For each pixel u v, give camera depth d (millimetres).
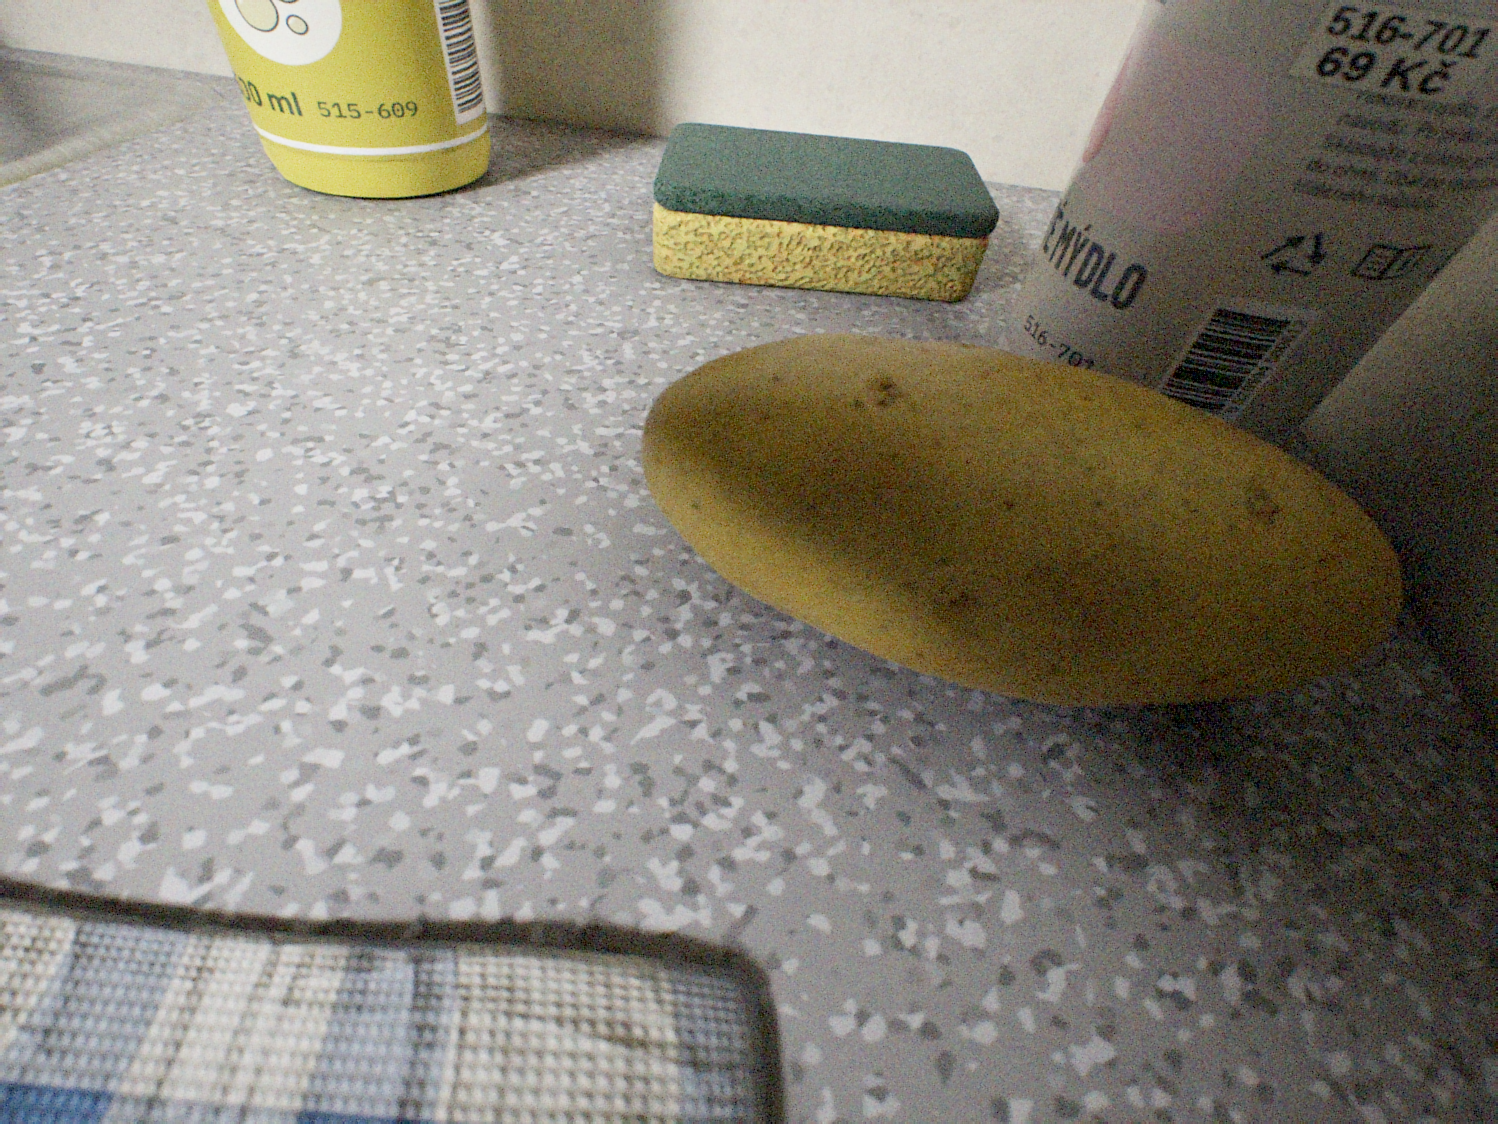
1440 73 112
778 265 228
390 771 112
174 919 95
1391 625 107
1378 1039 97
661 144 323
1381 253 133
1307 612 100
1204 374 156
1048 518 98
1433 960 105
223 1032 82
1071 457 101
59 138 262
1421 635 151
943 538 98
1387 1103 92
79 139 263
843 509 99
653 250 231
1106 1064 93
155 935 91
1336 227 130
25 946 88
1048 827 114
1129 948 103
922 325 226
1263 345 149
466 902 100
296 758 112
